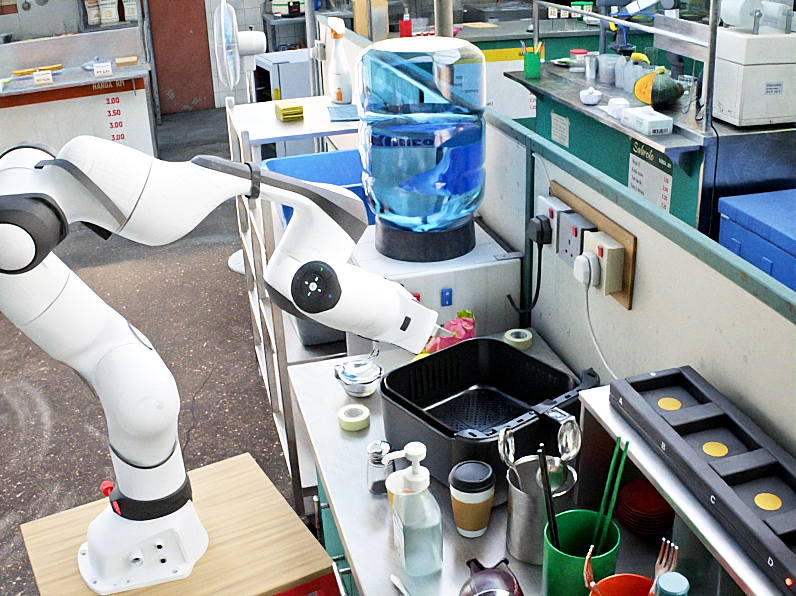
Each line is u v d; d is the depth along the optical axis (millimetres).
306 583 1369
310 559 1394
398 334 1207
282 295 1184
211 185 1105
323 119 2561
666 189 3558
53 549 1423
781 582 829
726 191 3337
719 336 1172
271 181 1142
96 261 4602
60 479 2813
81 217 1067
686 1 7057
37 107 5306
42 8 7195
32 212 1002
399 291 1212
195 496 1556
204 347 3648
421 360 1499
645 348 1390
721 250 1146
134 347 1263
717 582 1120
